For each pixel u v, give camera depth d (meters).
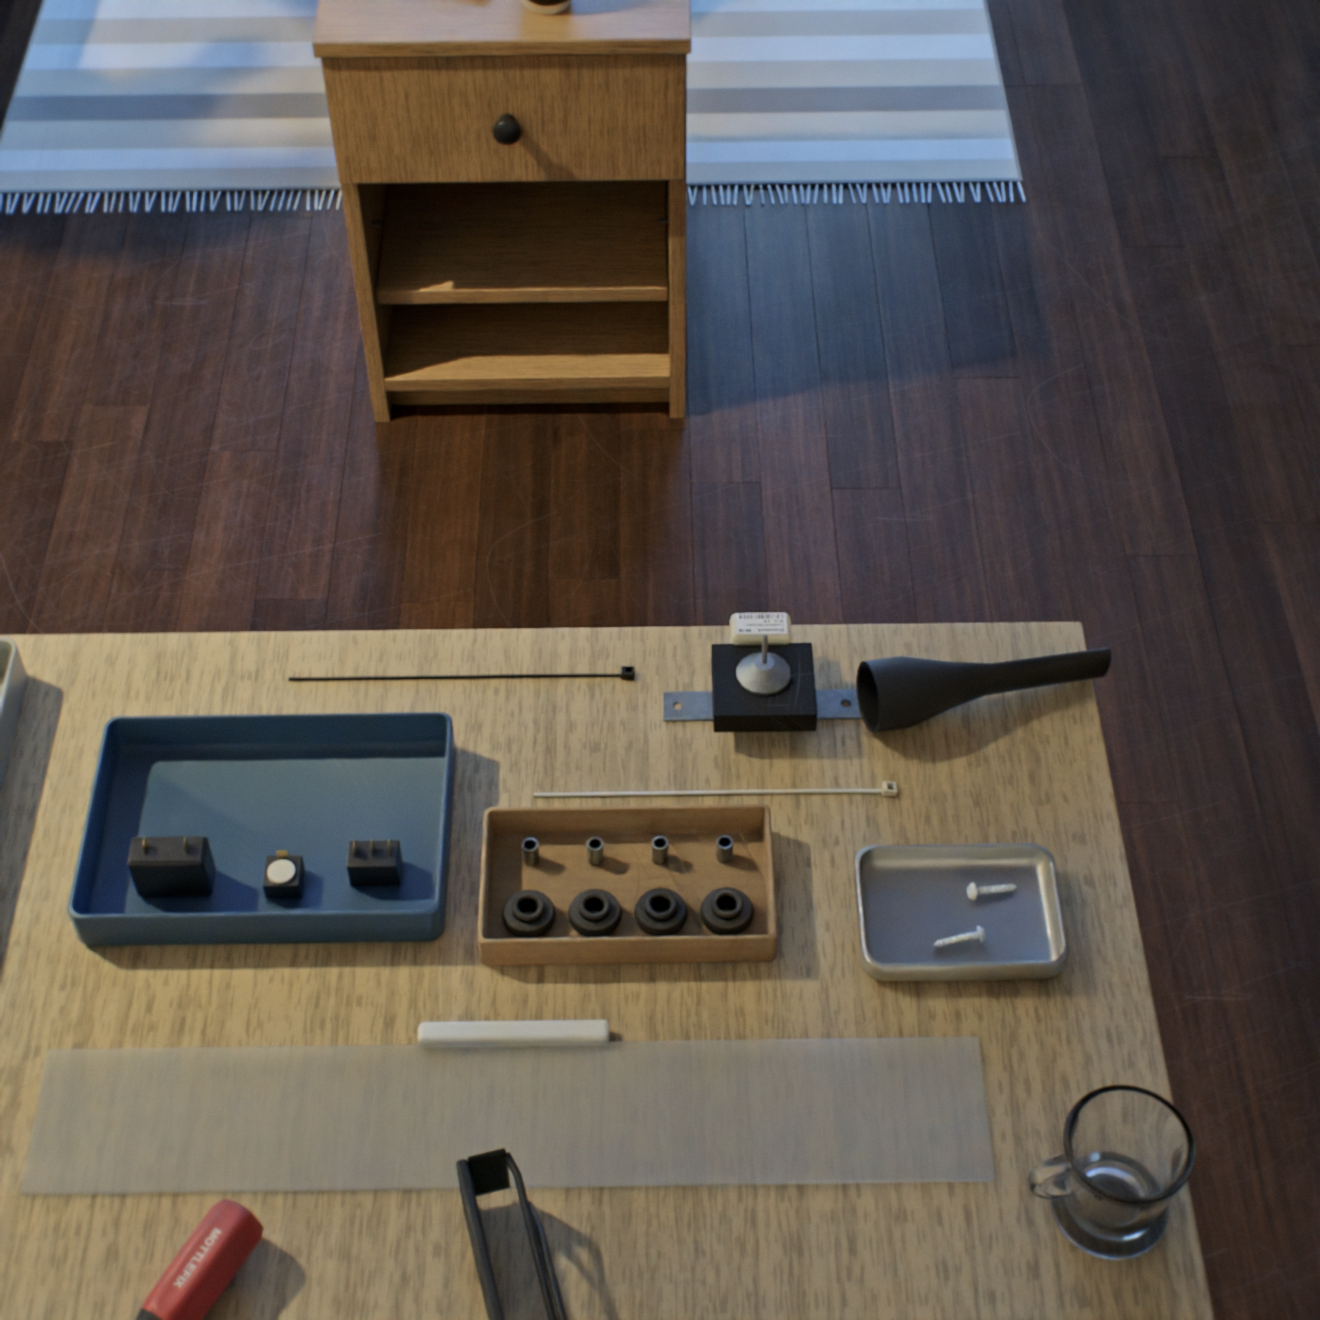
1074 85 3.053
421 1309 1.021
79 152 2.948
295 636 1.303
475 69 2.197
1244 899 2.134
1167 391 2.627
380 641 1.300
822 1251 1.039
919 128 2.977
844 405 2.613
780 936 1.159
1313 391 2.626
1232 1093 1.991
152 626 2.380
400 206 2.569
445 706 1.266
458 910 1.171
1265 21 3.158
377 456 2.558
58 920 1.167
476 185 2.596
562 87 2.214
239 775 1.229
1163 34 3.137
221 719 1.224
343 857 1.191
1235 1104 1.984
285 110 3.011
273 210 2.871
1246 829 2.191
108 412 2.610
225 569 2.437
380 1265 1.035
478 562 2.442
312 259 2.802
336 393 2.631
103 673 1.284
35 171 2.920
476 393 2.603
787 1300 1.023
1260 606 2.393
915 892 1.174
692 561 2.442
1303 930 2.110
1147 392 2.626
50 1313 1.020
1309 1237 1.897
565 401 2.615
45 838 1.204
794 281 2.769
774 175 2.907
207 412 2.610
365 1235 1.046
